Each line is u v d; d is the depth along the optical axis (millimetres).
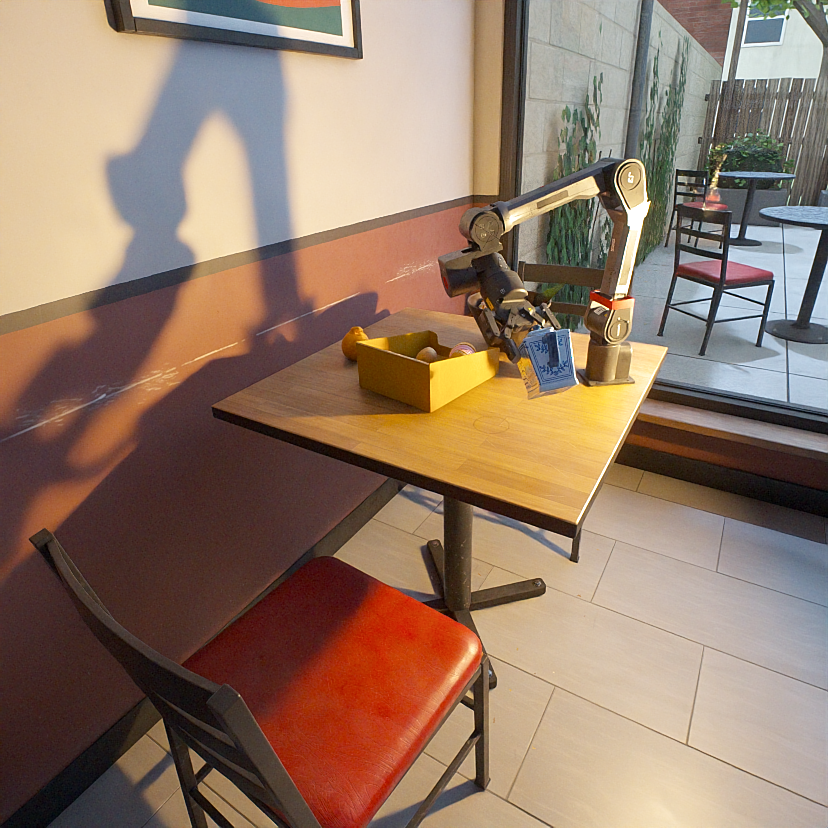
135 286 991
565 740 1194
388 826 1052
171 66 951
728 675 1317
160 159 976
